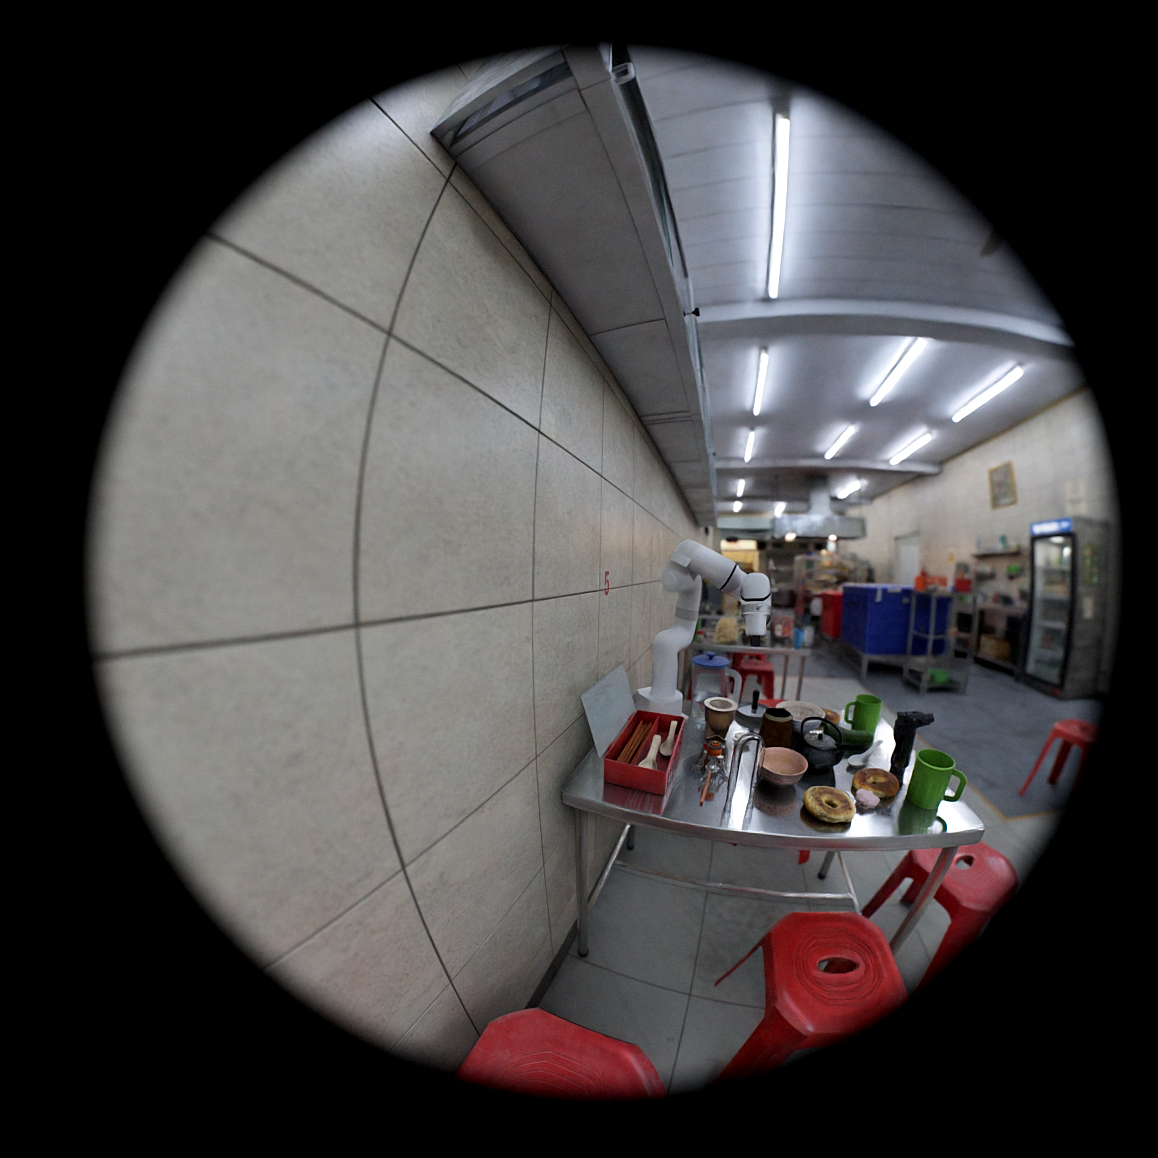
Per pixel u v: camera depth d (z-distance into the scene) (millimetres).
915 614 2582
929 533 4382
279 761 159
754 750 700
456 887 310
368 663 251
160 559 96
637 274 485
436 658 332
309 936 128
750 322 1889
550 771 576
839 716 782
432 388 304
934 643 2466
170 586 102
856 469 4632
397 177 177
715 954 581
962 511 3398
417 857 268
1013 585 2352
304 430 184
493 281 363
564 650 635
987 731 1326
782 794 517
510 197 309
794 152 689
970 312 1126
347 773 214
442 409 322
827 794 458
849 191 785
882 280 1263
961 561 3295
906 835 323
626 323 637
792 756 587
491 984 320
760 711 902
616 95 161
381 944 187
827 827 401
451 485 349
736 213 1123
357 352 213
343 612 230
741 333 2032
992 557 2761
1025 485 2067
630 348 735
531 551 518
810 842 389
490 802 402
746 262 1465
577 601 689
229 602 140
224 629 135
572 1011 426
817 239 1149
